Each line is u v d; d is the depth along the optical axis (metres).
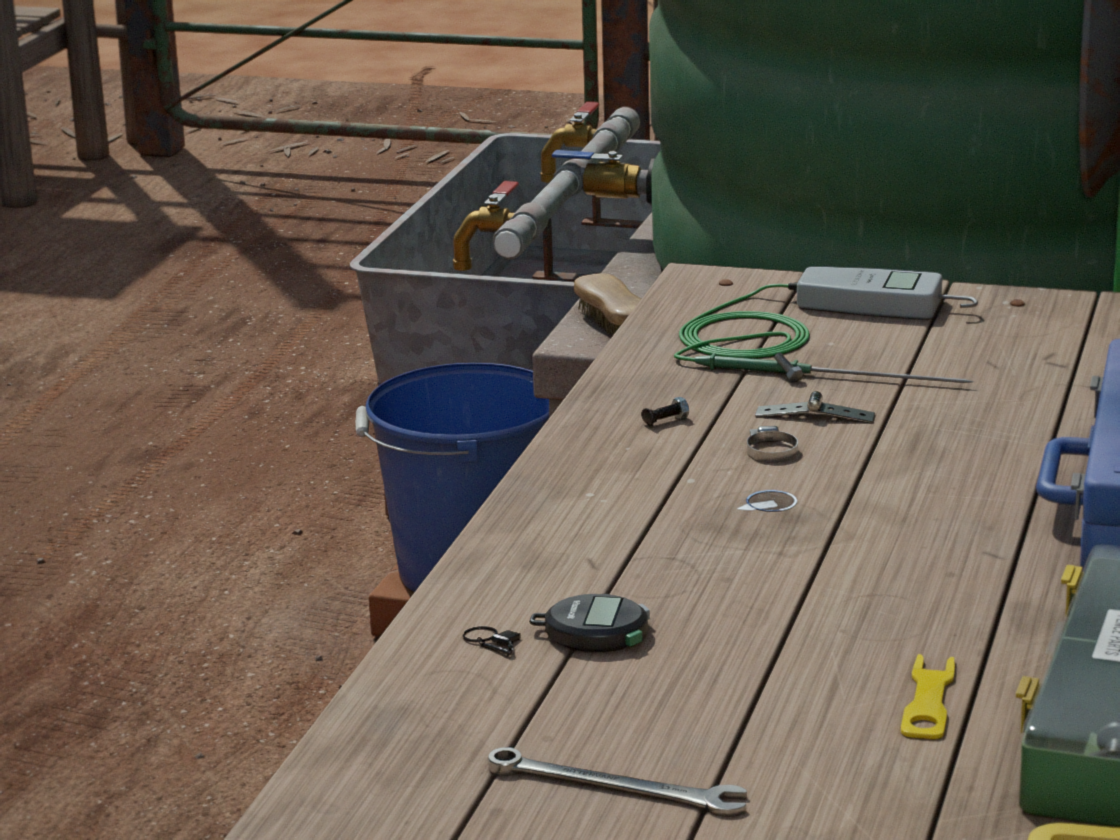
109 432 4.325
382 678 1.795
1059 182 3.004
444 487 3.465
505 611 1.884
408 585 3.589
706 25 3.165
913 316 2.413
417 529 3.518
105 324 4.812
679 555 1.962
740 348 2.359
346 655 3.566
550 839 1.596
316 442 4.258
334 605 3.707
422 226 4.035
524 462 2.134
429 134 5.558
